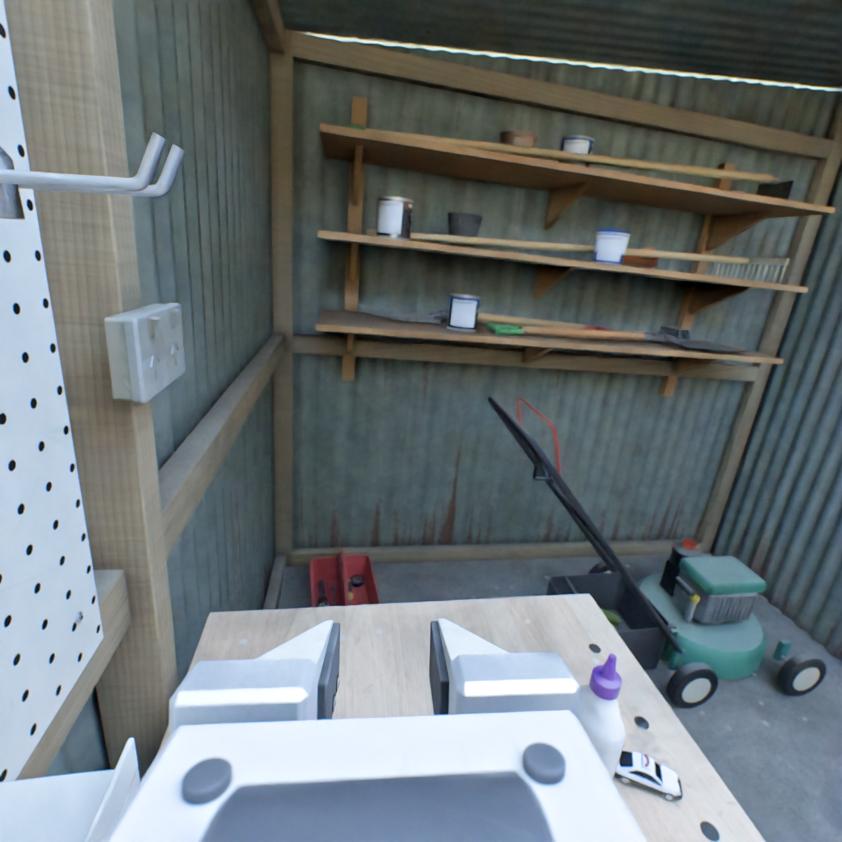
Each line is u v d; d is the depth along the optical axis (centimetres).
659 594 199.8
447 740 7.2
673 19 141.0
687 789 52.3
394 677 62.1
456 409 211.8
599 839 5.7
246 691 8.2
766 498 232.3
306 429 201.1
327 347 186.3
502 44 160.7
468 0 134.4
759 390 233.9
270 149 165.4
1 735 24.0
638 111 179.3
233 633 66.2
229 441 94.2
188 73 77.7
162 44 68.9
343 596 185.5
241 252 122.2
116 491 45.9
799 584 213.9
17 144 23.6
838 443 199.5
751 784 142.9
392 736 7.2
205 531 97.9
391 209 140.5
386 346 190.7
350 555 209.9
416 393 205.5
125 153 40.3
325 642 11.2
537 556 241.9
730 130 188.4
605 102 176.0
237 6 110.7
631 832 5.8
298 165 168.7
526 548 238.8
